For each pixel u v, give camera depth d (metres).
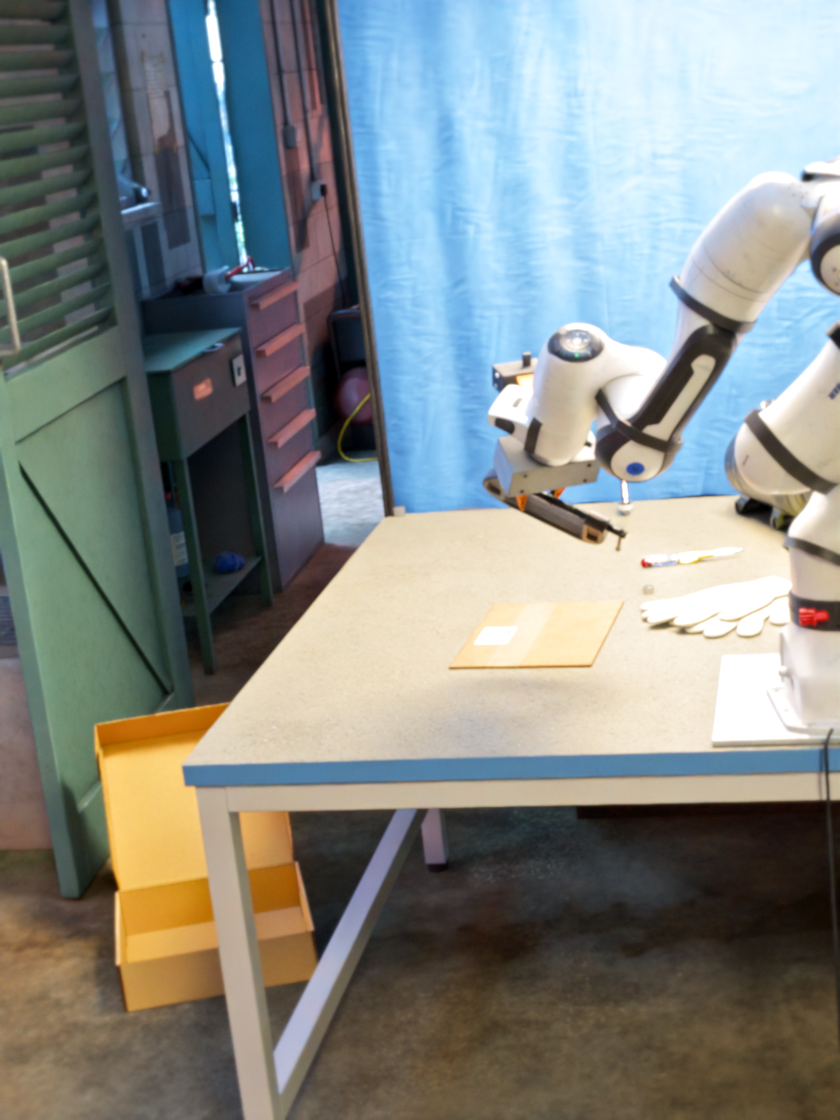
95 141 4.148
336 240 8.200
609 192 3.323
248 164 7.314
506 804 2.321
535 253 3.380
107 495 4.130
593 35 3.251
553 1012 3.134
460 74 3.318
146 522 4.361
